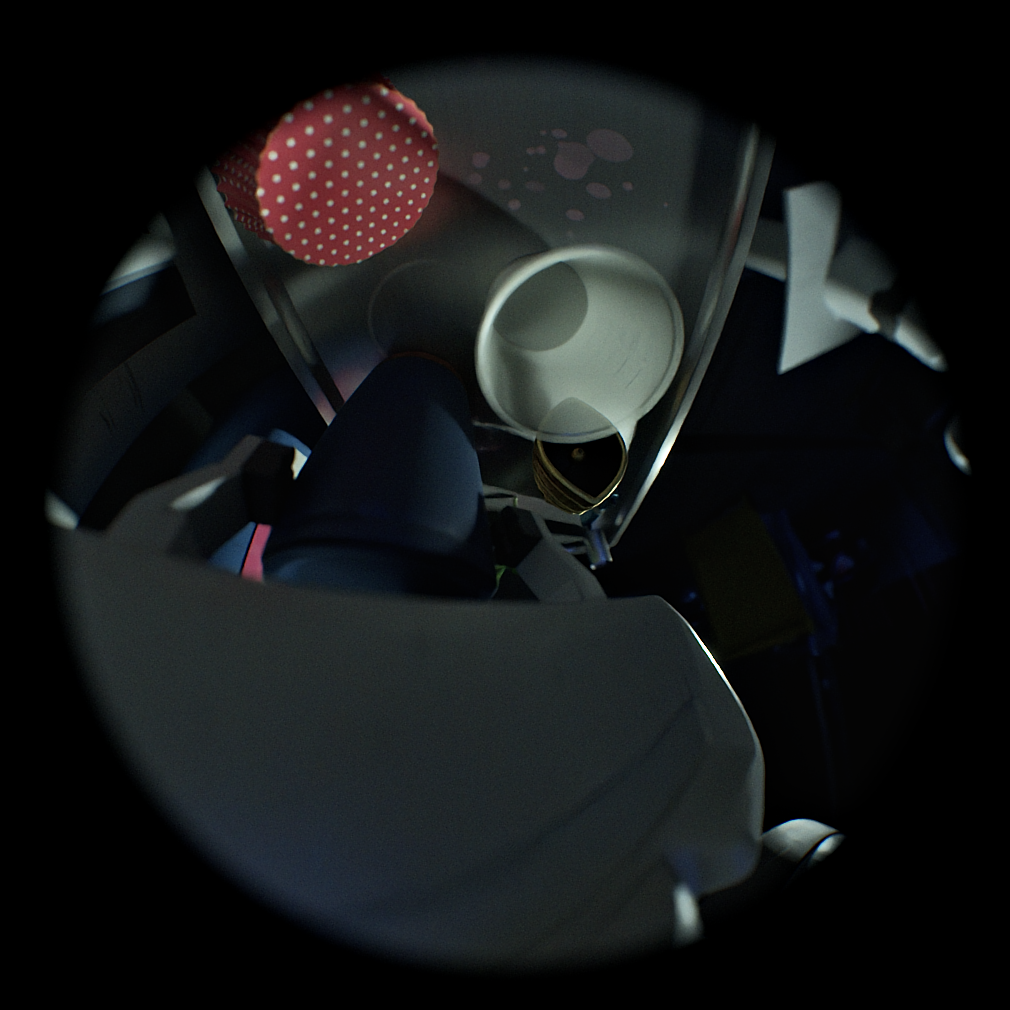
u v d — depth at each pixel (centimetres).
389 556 5.4
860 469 160.4
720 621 158.0
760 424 104.5
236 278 6.8
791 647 161.5
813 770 186.8
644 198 5.7
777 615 121.5
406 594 8.8
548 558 8.9
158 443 14.9
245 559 10.1
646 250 7.9
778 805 168.9
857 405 79.7
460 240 7.6
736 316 57.3
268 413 14.4
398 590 8.3
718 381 83.4
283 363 20.3
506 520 9.5
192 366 6.9
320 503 5.1
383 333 11.0
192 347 6.1
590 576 8.5
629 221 6.8
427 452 7.3
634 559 272.0
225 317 7.5
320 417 17.9
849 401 78.7
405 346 11.9
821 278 13.3
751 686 623.0
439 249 7.9
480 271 9.1
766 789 230.8
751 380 80.6
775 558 132.8
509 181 5.5
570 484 13.7
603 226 7.2
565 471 18.1
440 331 11.6
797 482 168.8
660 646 6.3
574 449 15.5
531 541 8.9
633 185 5.2
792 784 193.6
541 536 9.0
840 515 207.1
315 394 12.2
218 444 13.1
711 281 8.6
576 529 33.2
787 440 116.0
